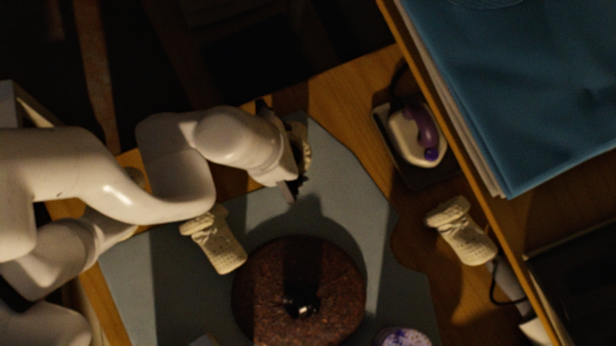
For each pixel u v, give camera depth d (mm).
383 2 932
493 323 1449
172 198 1083
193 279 1437
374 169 1475
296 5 1249
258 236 1450
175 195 1107
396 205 1469
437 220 1399
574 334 863
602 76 869
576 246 873
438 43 867
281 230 1453
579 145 860
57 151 974
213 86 2147
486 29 870
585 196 913
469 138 894
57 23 2304
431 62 897
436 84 911
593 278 871
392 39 1889
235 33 2154
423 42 899
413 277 1451
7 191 921
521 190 853
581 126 862
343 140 1480
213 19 2156
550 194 911
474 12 872
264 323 1408
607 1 881
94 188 1025
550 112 863
